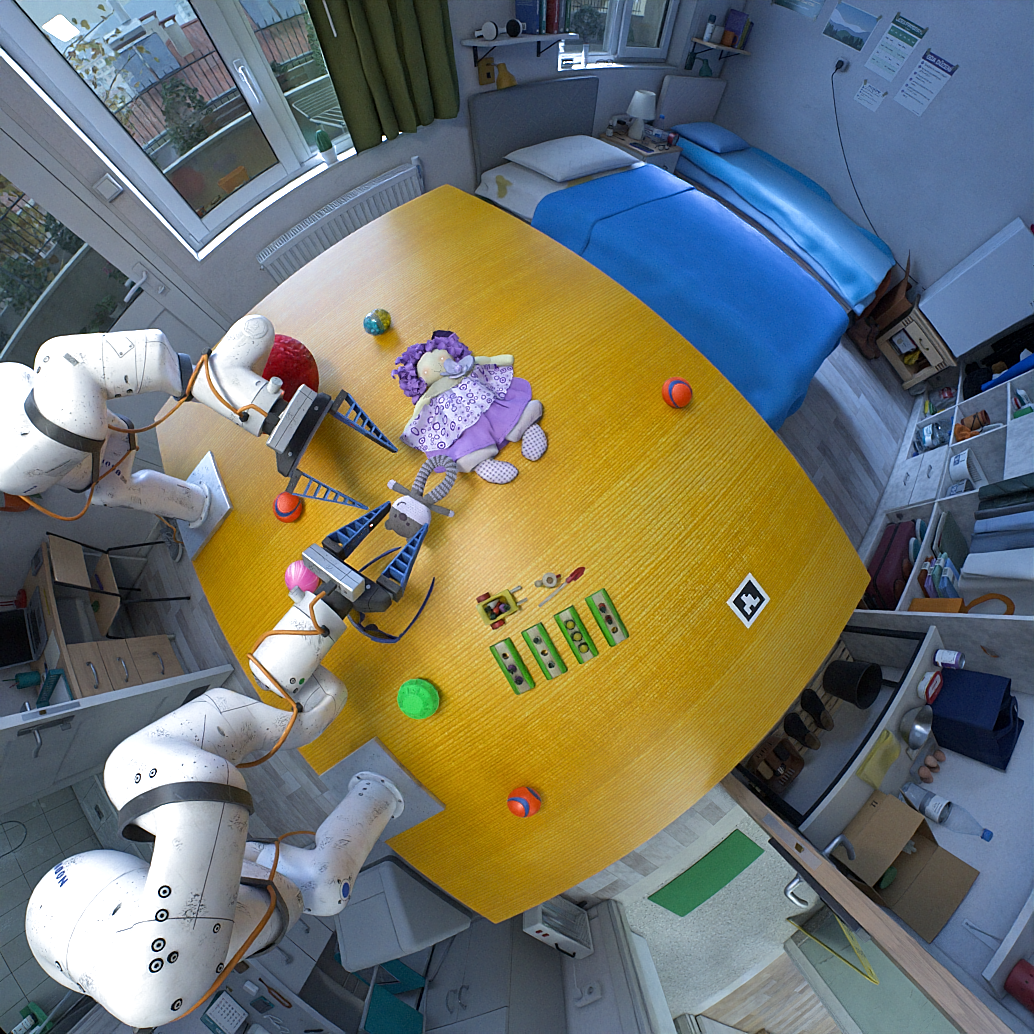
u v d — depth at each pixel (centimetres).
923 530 108.9
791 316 106.9
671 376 69.1
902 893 31.2
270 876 18.5
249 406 32.2
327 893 22.6
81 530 89.9
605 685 58.0
